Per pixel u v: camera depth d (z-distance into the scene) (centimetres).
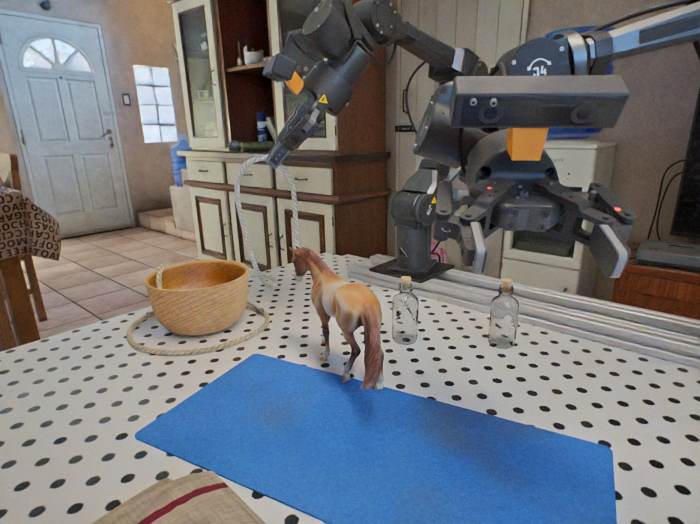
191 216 426.0
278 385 55.8
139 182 494.6
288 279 96.2
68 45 423.8
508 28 201.2
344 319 52.2
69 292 298.1
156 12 476.3
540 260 180.2
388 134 257.9
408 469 41.7
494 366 59.9
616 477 40.8
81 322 250.4
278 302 83.4
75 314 261.7
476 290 79.2
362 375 58.2
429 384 55.9
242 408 51.3
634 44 41.1
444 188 36.8
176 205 439.8
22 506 38.8
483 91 32.7
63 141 433.3
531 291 78.7
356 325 51.6
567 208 37.0
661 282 151.2
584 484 39.7
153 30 477.2
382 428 47.5
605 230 31.3
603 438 45.8
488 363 60.7
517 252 185.7
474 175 38.8
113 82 456.8
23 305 213.8
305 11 254.9
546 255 178.5
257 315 77.7
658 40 41.1
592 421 48.5
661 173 178.2
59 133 429.2
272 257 280.6
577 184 164.6
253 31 288.4
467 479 40.5
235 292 69.3
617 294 160.9
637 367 59.1
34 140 415.2
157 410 51.7
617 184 189.0
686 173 158.3
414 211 84.0
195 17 303.3
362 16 68.5
